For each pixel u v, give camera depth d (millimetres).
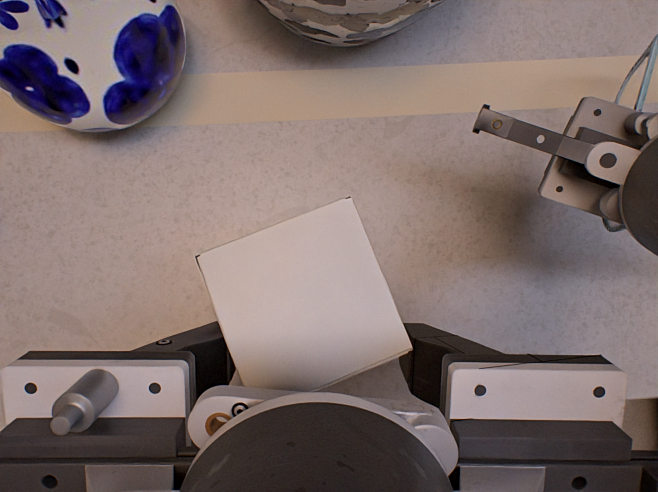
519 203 357
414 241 351
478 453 114
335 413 87
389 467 76
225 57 350
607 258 359
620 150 190
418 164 354
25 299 332
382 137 354
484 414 121
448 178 355
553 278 355
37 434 112
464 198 355
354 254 172
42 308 332
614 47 369
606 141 207
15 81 257
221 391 102
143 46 266
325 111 352
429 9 271
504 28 364
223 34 351
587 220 359
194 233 341
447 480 90
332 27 278
